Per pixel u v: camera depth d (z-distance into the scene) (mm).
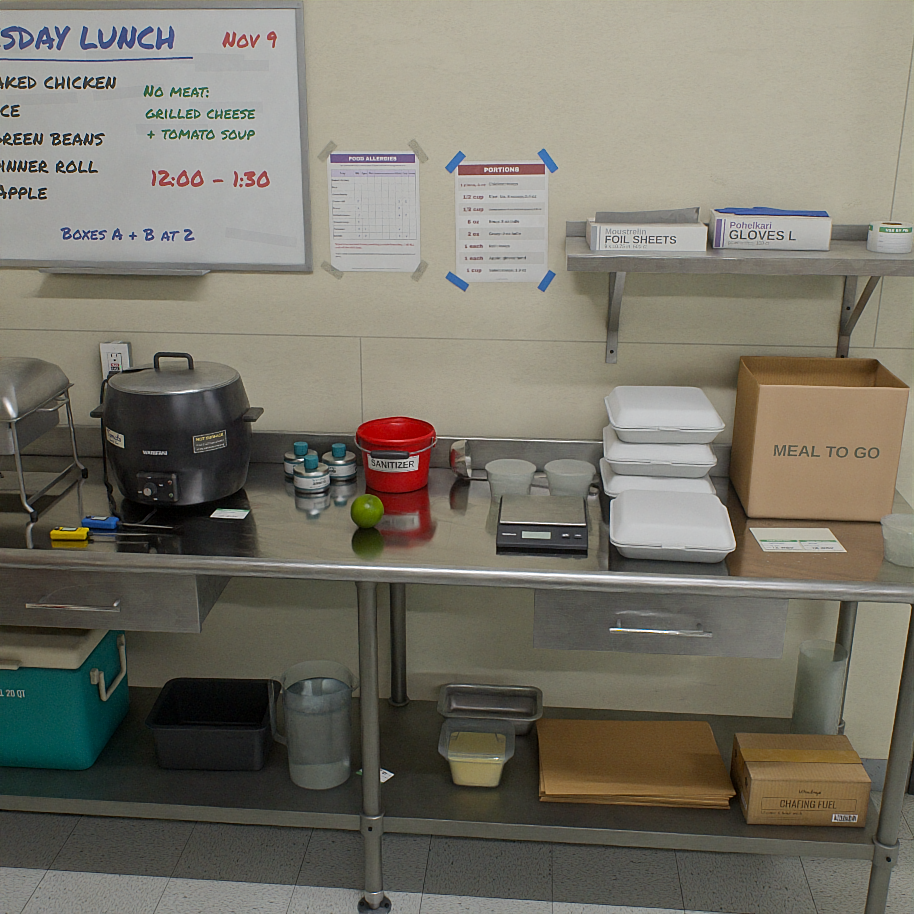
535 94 2483
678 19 2407
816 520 2433
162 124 2569
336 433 2757
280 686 2754
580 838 2441
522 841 2787
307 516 2449
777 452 2392
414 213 2592
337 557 2241
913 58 2391
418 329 2683
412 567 2204
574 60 2453
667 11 2404
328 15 2467
